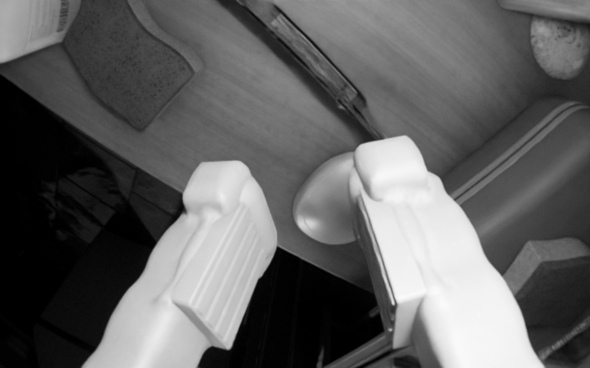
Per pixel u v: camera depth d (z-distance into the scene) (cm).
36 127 112.2
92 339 93.3
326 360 117.9
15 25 12.4
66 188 129.4
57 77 21.5
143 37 17.1
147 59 17.9
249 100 21.8
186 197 7.4
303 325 144.8
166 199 125.3
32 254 168.1
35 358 174.1
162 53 17.7
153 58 17.9
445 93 19.9
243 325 58.6
